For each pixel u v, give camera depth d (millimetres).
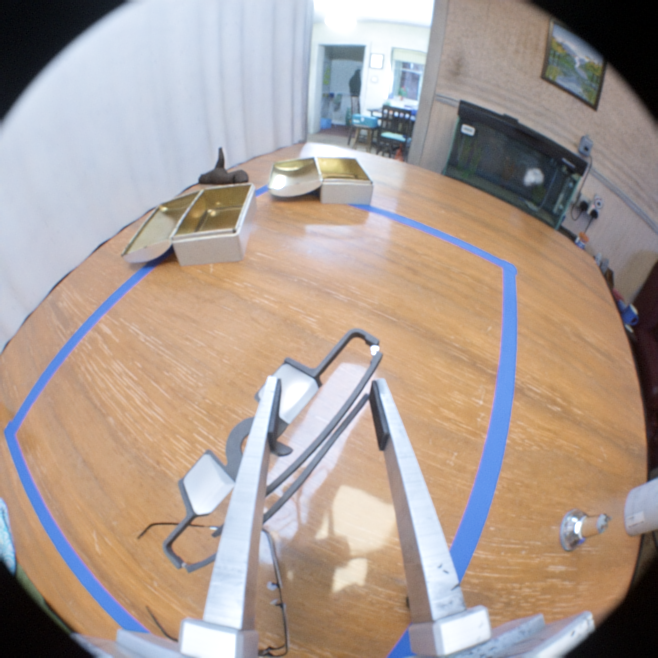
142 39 198
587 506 197
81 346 305
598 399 301
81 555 137
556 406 295
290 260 434
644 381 698
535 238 616
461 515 218
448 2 415
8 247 227
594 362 350
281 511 220
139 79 286
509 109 797
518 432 274
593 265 612
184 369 302
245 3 291
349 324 360
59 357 287
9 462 161
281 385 121
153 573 156
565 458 247
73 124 229
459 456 259
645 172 455
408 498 69
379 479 244
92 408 253
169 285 388
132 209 507
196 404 278
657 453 569
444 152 1189
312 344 337
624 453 233
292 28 483
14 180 174
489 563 180
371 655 123
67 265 402
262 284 396
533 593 142
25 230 259
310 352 330
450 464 254
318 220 519
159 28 206
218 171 586
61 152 250
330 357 121
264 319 356
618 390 312
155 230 455
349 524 216
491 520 211
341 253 453
